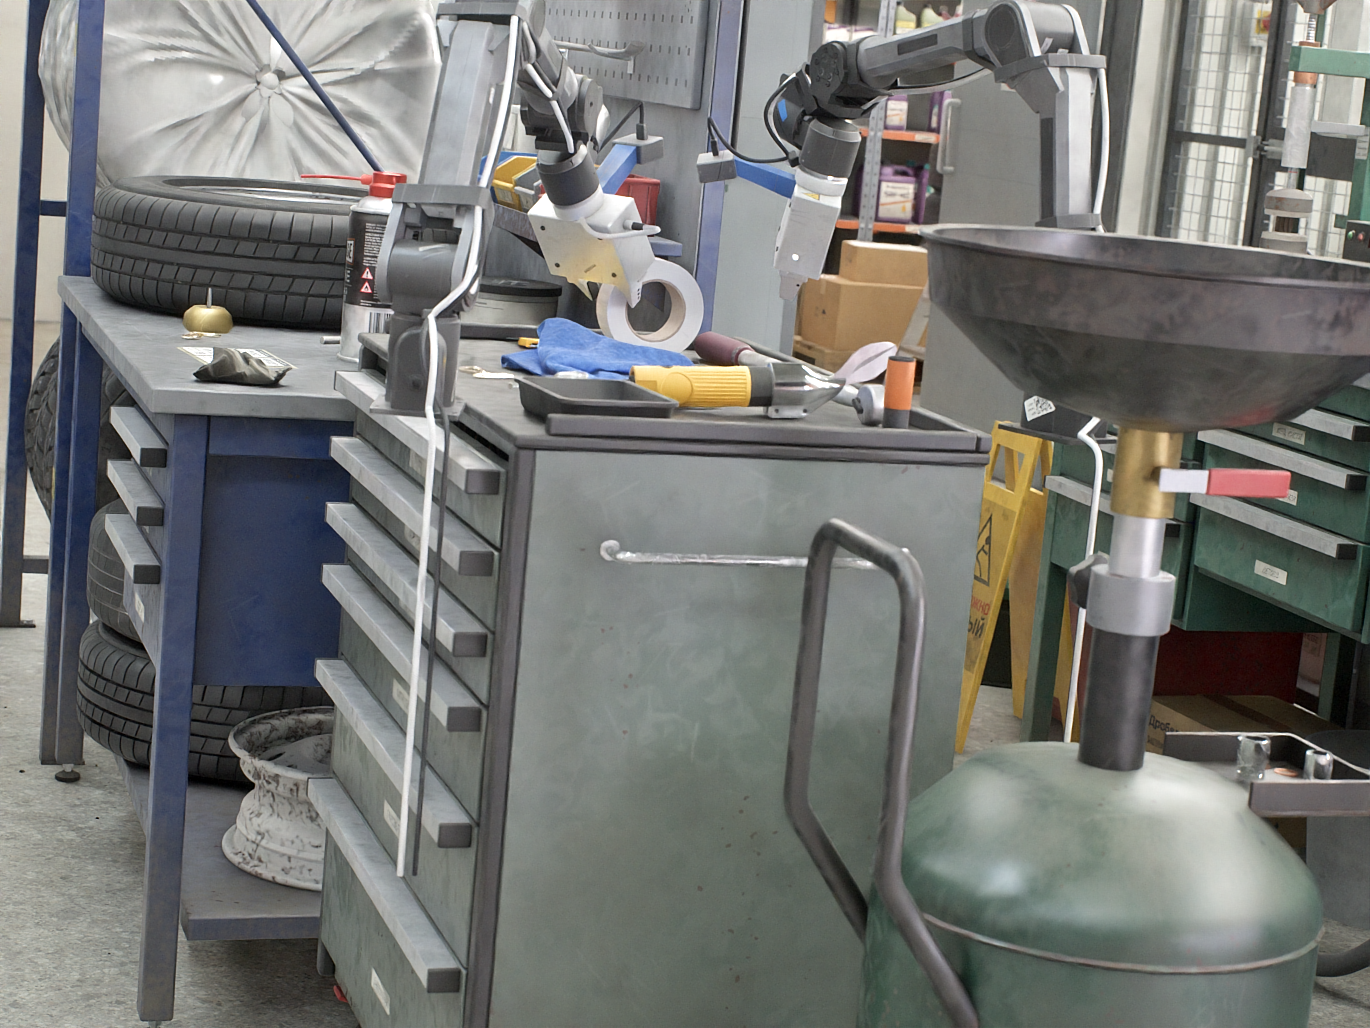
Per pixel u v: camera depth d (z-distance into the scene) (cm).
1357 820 401.8
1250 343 193.0
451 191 239.2
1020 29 260.1
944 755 251.9
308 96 431.0
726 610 242.0
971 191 844.9
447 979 244.2
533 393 243.6
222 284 362.0
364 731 273.6
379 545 275.1
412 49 432.8
